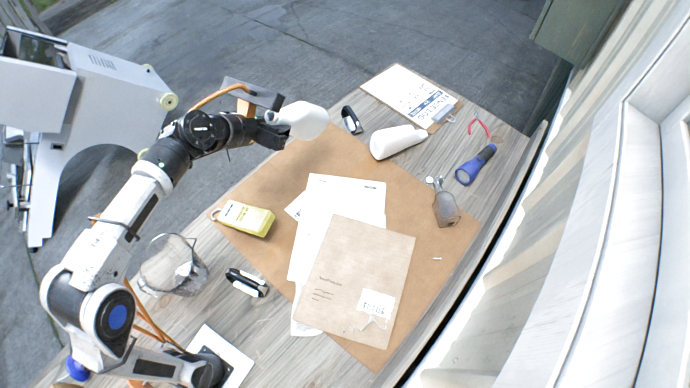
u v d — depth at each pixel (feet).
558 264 0.851
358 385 1.767
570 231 0.913
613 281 0.581
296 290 2.096
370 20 9.699
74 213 5.317
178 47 8.788
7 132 3.661
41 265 4.582
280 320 1.989
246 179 2.596
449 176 2.699
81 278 0.688
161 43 9.018
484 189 2.635
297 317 1.981
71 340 0.730
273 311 2.021
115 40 9.460
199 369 1.314
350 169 2.685
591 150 1.145
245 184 2.568
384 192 2.565
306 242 2.299
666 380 0.360
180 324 1.911
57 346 3.788
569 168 1.572
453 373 1.078
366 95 3.253
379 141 2.521
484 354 1.086
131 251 4.973
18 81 2.854
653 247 0.628
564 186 1.480
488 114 3.191
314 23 9.473
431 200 2.539
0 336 3.609
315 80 7.688
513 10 11.465
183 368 1.245
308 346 1.900
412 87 3.340
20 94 2.976
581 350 0.499
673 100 0.835
